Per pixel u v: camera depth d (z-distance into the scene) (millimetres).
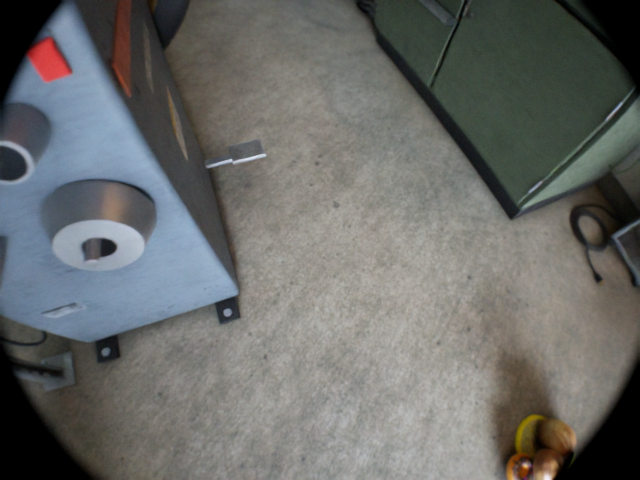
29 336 769
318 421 755
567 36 646
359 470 706
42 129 226
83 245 337
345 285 934
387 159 1185
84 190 307
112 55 257
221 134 1179
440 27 1050
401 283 951
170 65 1364
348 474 700
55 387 712
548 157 822
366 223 1043
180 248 522
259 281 918
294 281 927
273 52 1457
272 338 845
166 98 538
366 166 1160
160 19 676
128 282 555
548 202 1112
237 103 1267
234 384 781
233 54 1429
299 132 1215
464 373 836
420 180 1150
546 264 1023
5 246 317
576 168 831
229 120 1218
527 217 1112
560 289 981
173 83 711
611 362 865
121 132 285
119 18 298
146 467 662
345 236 1013
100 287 530
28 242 352
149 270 547
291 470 696
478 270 993
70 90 226
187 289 692
